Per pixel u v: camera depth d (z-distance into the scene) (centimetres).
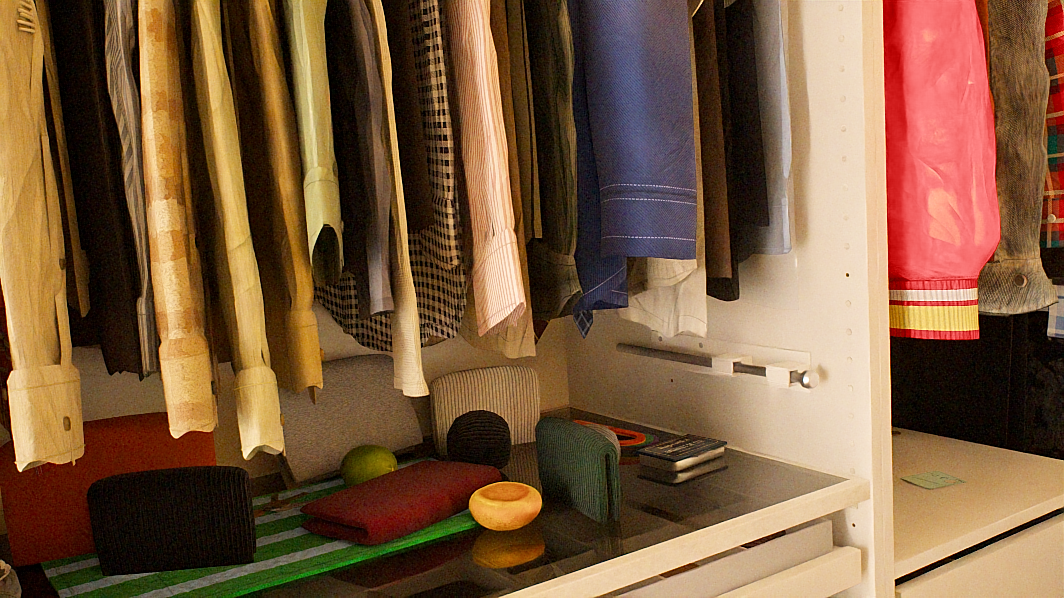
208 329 83.5
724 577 107.8
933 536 127.6
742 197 119.3
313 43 73.6
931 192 113.7
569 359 161.7
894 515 135.6
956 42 111.7
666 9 98.0
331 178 75.4
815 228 118.3
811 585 112.3
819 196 117.2
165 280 69.8
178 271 70.0
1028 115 126.7
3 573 92.9
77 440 73.0
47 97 83.7
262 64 77.7
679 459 123.8
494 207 85.0
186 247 75.6
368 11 85.4
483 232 89.9
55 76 79.2
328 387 131.5
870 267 113.4
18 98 67.6
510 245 84.5
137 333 81.7
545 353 159.9
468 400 138.0
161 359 71.5
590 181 103.4
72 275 85.8
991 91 130.1
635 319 125.2
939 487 145.4
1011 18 128.0
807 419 123.0
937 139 113.5
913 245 117.6
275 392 78.0
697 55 113.7
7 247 64.9
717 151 112.4
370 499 108.5
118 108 75.3
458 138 97.1
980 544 141.4
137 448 108.2
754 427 130.4
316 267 85.4
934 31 113.9
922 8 114.5
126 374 125.3
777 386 125.7
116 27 74.4
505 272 84.9
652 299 123.3
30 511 104.8
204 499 100.4
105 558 100.8
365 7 79.8
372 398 135.3
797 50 117.2
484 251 88.0
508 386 139.7
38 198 68.9
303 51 73.7
